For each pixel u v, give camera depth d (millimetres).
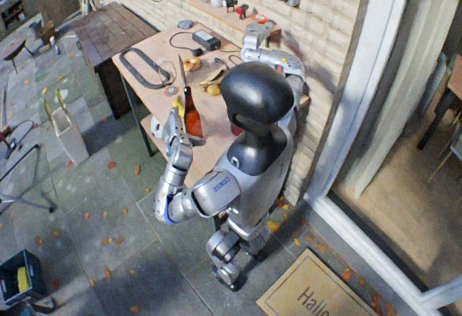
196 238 1622
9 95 2552
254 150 573
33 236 1507
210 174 573
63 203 1703
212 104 1072
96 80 2301
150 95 1108
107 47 1865
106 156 1973
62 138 1664
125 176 1872
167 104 1073
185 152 668
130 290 1391
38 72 2788
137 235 1613
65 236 1551
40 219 1600
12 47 2666
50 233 1546
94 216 1668
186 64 1180
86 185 1810
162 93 1114
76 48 3040
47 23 3300
